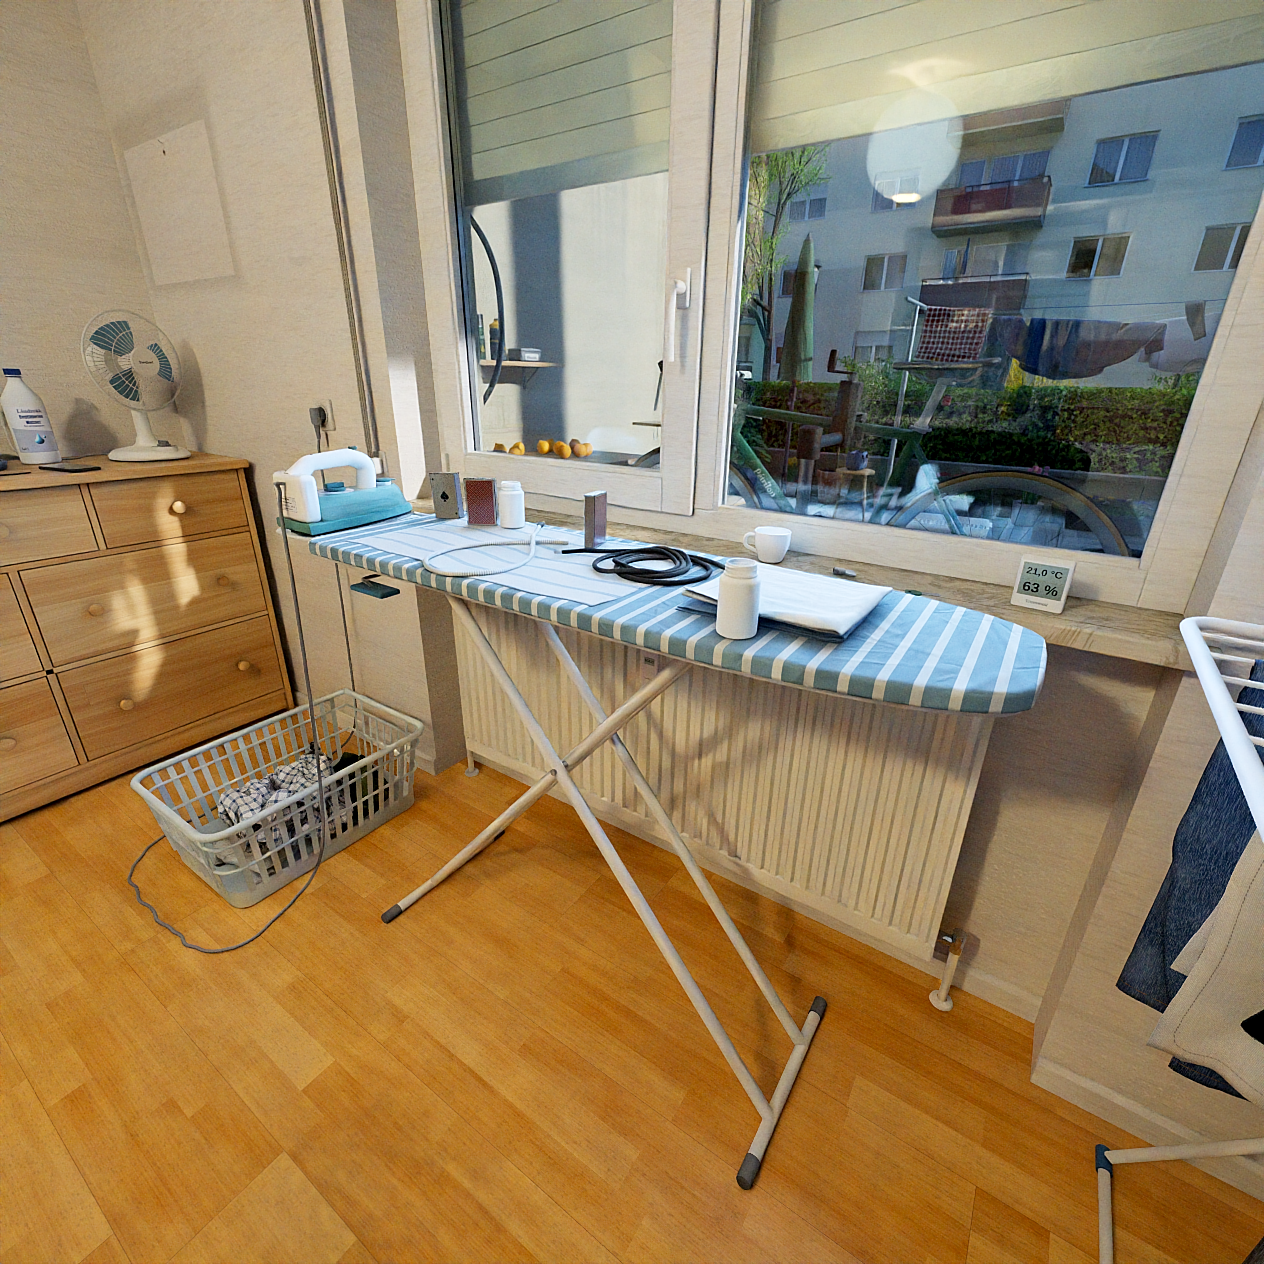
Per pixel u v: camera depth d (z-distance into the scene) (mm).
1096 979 1009
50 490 1608
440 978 1288
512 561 1002
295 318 1650
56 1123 1032
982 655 686
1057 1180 979
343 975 1291
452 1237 903
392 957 1332
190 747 2063
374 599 1847
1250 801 422
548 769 1656
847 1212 937
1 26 1667
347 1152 999
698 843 1432
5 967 1298
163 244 1900
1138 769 932
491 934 1391
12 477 1560
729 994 1264
